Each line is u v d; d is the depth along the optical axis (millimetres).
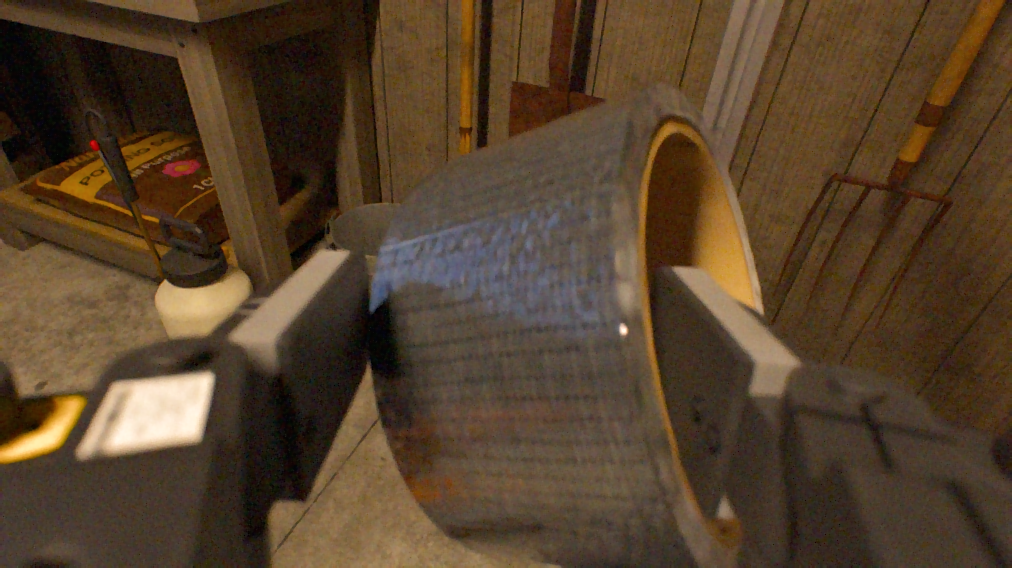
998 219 1114
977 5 869
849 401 52
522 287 81
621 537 83
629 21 1171
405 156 1592
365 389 1400
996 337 1243
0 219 1688
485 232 89
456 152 1518
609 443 75
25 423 50
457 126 1472
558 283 78
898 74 1045
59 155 2265
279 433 63
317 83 1568
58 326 1505
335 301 77
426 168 1587
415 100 1477
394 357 95
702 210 137
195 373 51
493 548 105
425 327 91
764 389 62
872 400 51
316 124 1652
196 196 1439
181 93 1796
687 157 122
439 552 1088
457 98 1426
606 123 87
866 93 1081
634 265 76
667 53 1177
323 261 85
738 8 339
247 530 57
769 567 58
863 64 1057
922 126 971
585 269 75
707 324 71
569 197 81
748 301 142
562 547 93
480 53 1335
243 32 1094
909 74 1038
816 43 1067
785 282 1362
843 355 1412
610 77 1250
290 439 65
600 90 1275
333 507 1147
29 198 1622
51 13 1115
